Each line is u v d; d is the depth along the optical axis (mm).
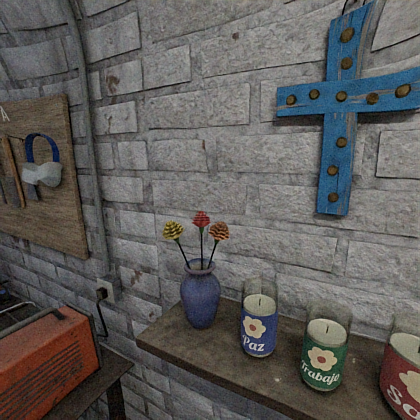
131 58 573
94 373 786
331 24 361
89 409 1165
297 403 337
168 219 630
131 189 668
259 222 514
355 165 405
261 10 416
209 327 498
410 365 296
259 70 444
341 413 325
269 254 517
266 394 352
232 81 472
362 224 420
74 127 725
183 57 504
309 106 402
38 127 784
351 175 398
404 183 380
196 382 732
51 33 680
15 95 831
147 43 542
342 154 397
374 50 357
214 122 506
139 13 534
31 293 1186
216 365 407
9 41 766
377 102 356
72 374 709
